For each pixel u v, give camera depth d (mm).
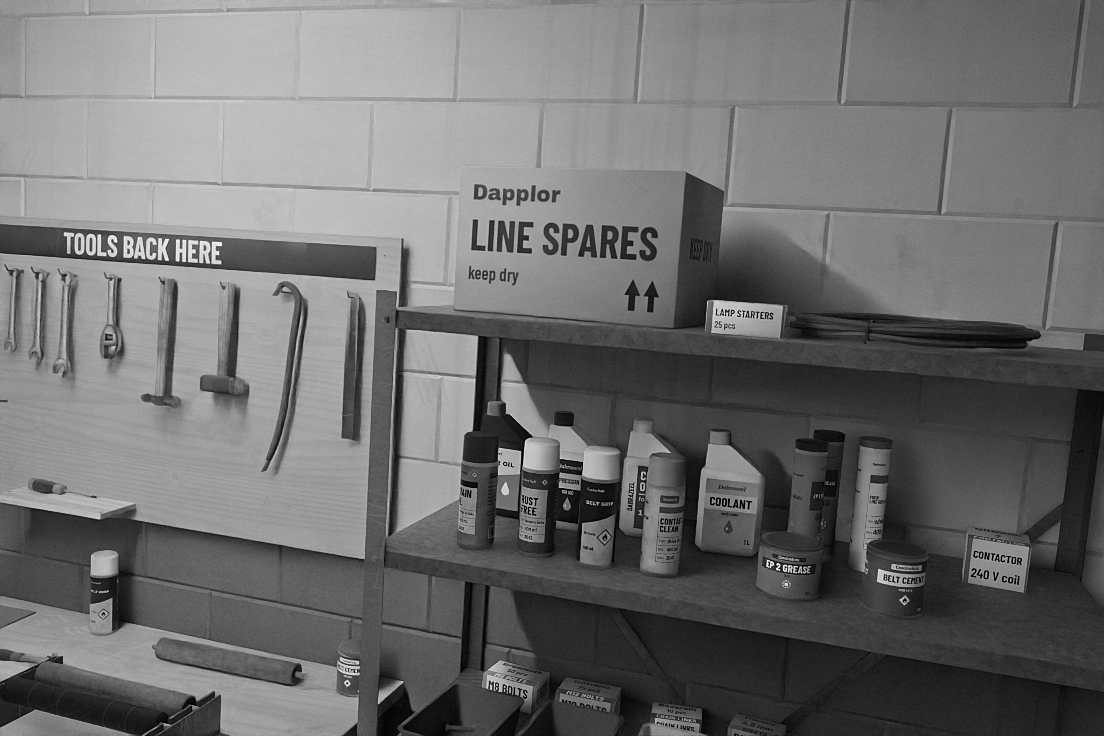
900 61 1761
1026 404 1746
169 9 2238
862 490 1653
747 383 1898
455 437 2106
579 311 1564
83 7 2311
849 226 1813
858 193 1804
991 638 1375
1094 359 1427
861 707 1885
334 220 2151
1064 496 1727
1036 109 1702
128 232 2289
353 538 2172
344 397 2117
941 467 1801
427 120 2061
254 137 2196
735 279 1888
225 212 2238
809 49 1808
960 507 1797
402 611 2185
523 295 1599
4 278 2421
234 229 2198
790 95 1826
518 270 1599
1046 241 1712
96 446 2377
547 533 1617
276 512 2230
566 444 1779
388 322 1564
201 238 2227
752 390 1896
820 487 1574
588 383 2001
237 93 2201
